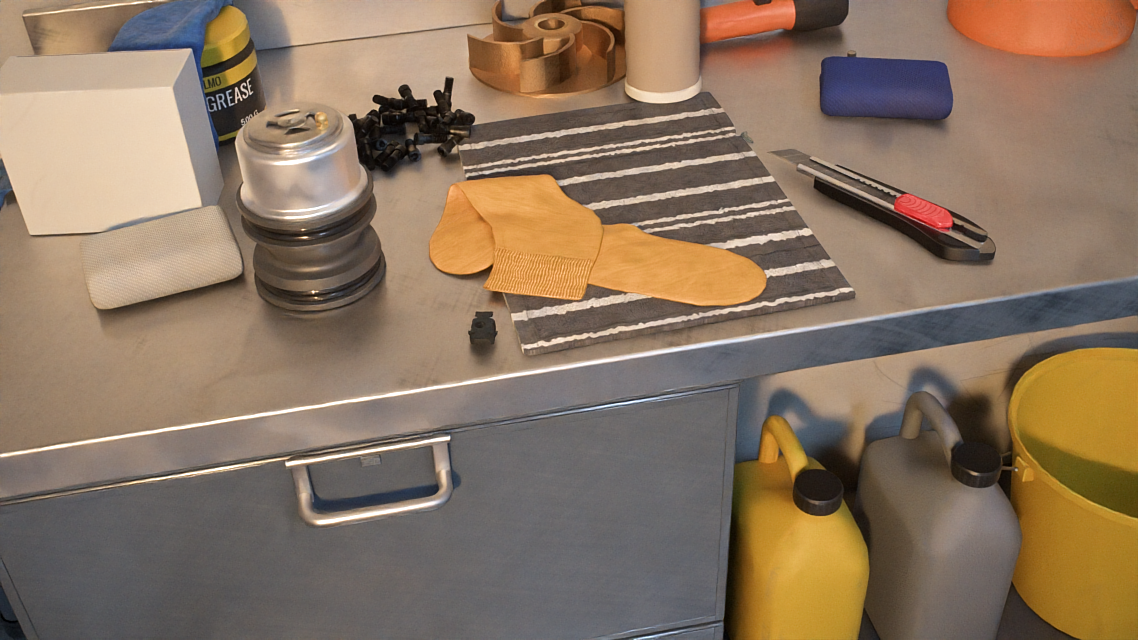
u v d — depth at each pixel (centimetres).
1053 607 145.7
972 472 126.8
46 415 74.9
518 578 91.0
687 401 83.5
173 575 84.0
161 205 89.6
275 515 82.5
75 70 86.5
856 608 132.8
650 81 101.9
